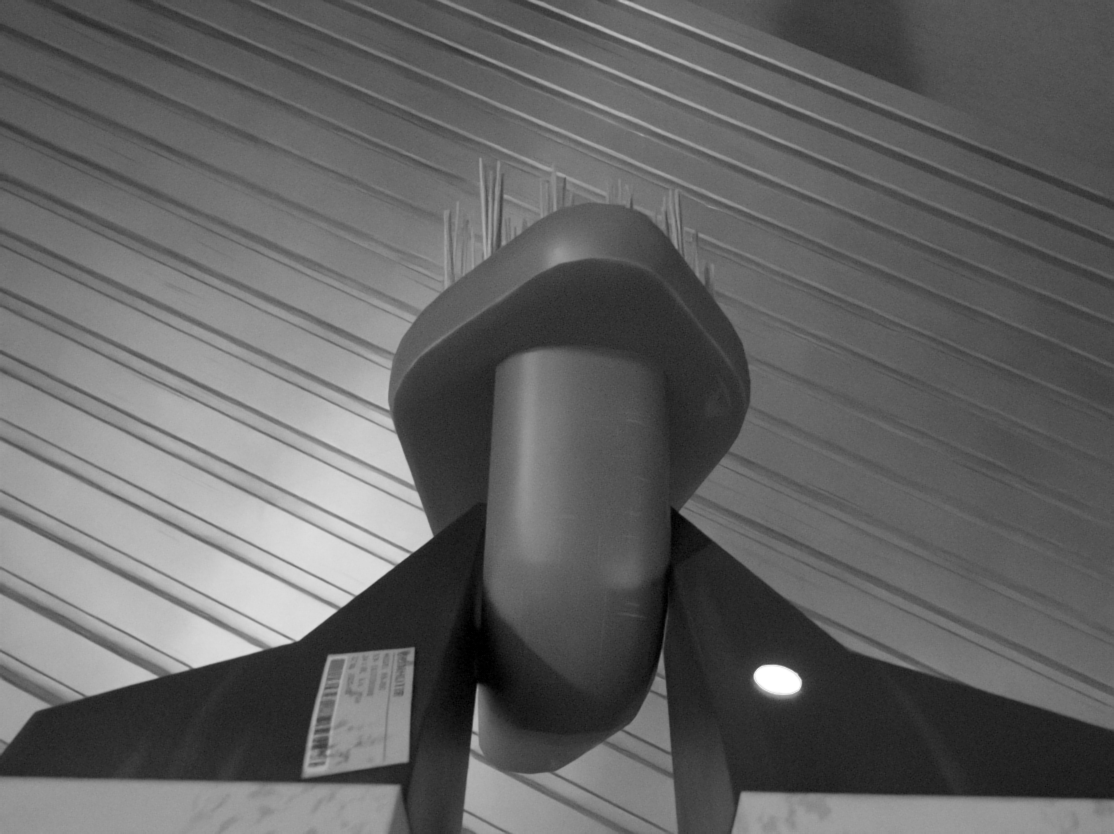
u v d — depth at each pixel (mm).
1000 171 481
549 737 102
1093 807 56
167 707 66
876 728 64
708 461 128
